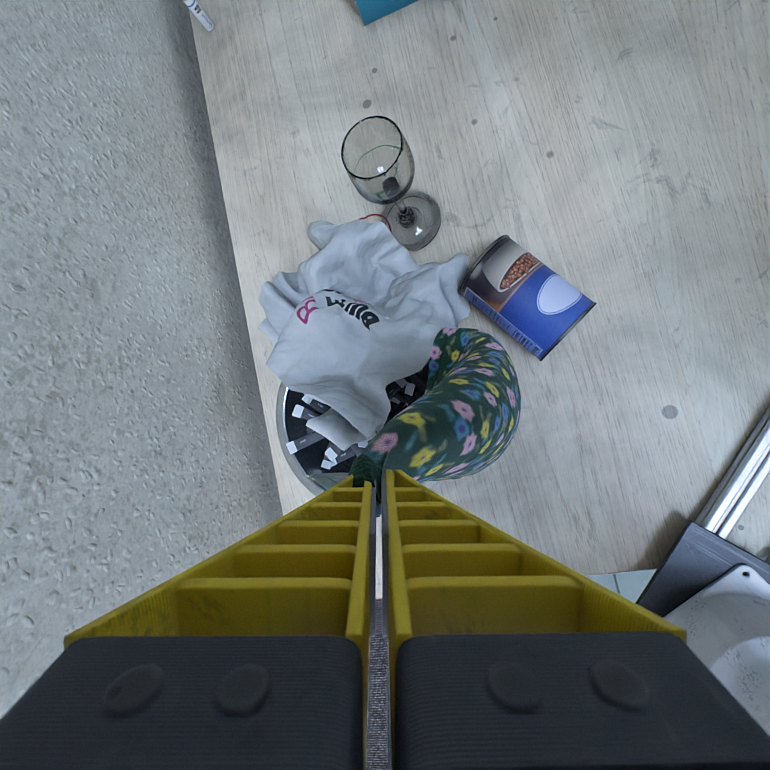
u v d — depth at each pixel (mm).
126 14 503
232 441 500
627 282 420
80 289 355
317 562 59
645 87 423
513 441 445
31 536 276
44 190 345
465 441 159
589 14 442
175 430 419
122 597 325
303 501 514
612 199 428
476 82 475
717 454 391
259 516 515
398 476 101
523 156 456
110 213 406
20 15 362
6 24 347
